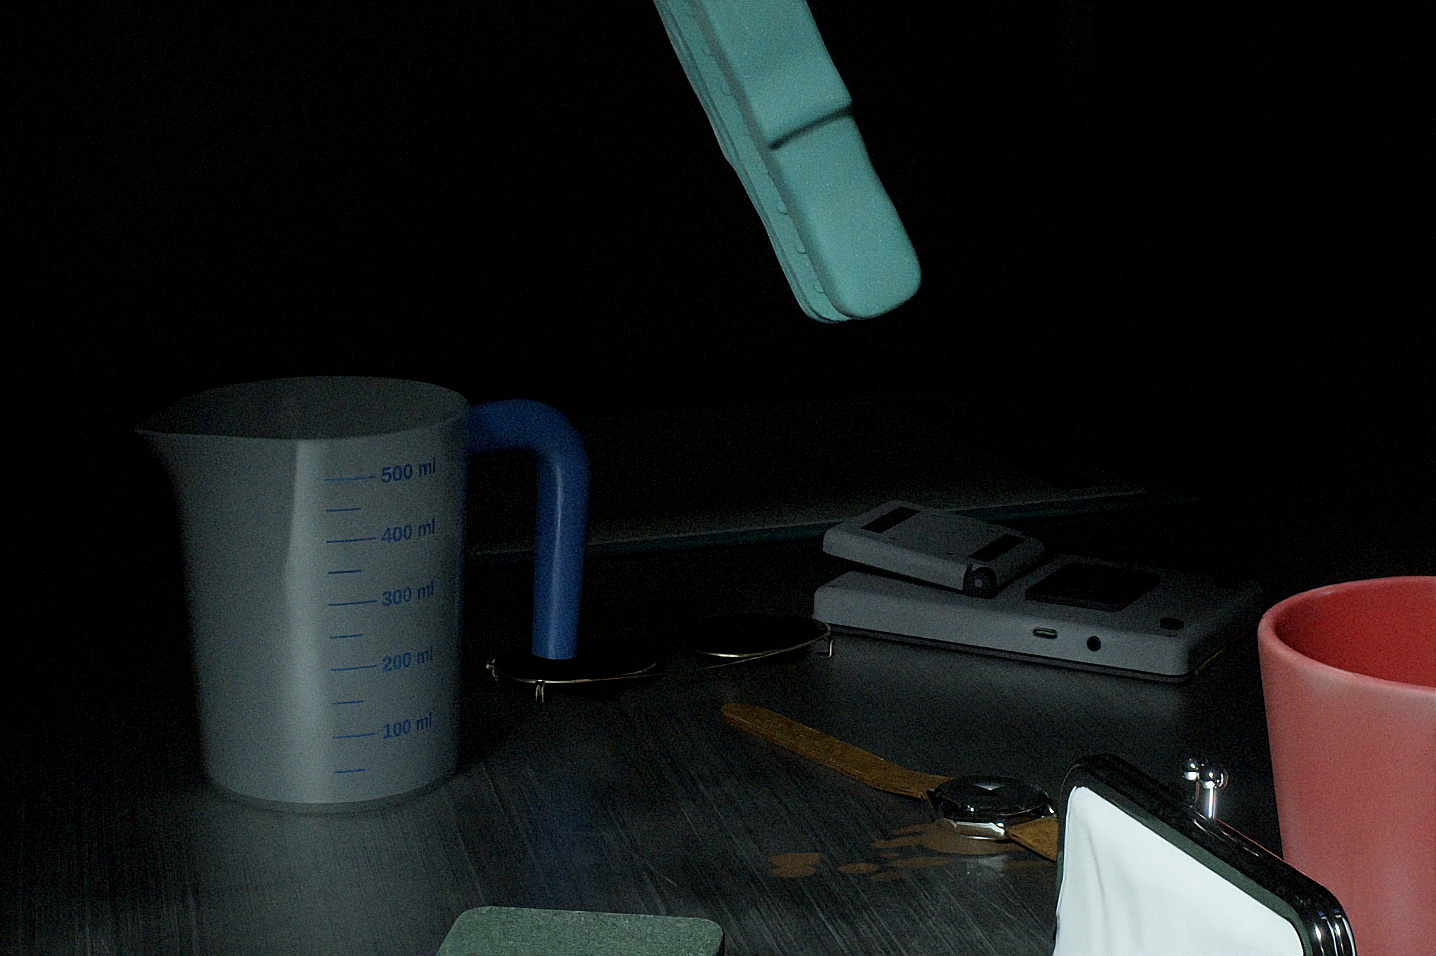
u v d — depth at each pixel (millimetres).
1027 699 981
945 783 870
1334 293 1206
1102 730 950
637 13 1481
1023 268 1555
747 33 543
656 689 992
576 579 936
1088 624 1010
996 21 1520
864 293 551
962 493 1230
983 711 969
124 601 1091
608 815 875
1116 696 984
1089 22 1531
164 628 1058
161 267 1461
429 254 1488
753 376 1480
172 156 1449
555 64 1478
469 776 907
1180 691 989
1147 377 1427
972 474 1261
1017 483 1246
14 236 1442
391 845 850
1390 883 694
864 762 913
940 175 1534
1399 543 1157
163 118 1444
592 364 1509
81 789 893
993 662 1021
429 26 1461
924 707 973
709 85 578
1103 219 1476
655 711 969
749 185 583
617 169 1498
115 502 1234
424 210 1482
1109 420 1386
